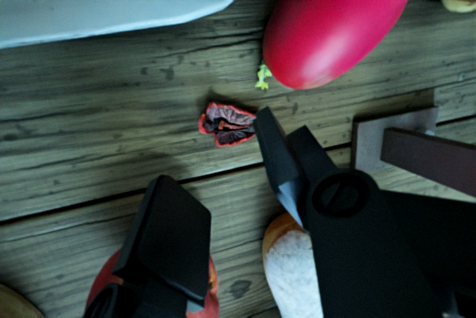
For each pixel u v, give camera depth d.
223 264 0.162
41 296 0.133
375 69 0.144
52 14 0.050
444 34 0.149
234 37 0.116
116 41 0.103
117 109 0.112
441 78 0.161
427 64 0.153
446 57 0.156
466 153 0.110
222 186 0.141
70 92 0.105
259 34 0.118
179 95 0.118
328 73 0.095
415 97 0.160
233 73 0.121
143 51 0.107
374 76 0.145
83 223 0.125
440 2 0.141
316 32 0.083
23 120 0.103
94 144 0.114
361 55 0.090
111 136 0.115
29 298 0.131
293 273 0.124
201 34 0.111
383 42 0.139
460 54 0.158
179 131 0.124
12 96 0.099
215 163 0.136
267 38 0.099
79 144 0.113
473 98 0.176
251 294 0.180
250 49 0.120
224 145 0.126
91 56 0.102
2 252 0.119
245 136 0.131
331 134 0.151
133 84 0.110
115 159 0.120
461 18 0.149
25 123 0.104
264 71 0.118
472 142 0.191
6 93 0.098
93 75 0.105
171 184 0.087
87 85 0.105
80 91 0.106
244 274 0.171
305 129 0.065
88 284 0.138
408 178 0.185
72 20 0.051
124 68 0.107
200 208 0.096
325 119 0.146
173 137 0.124
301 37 0.086
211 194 0.141
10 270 0.123
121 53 0.105
